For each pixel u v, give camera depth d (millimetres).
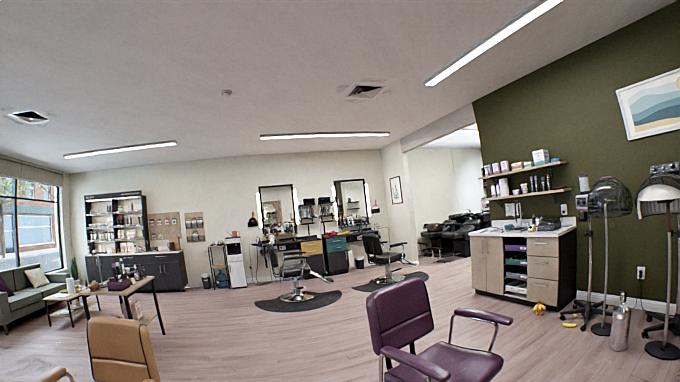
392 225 6610
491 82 3061
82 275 4326
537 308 2241
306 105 3523
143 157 4583
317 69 2585
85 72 1581
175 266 4775
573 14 1474
